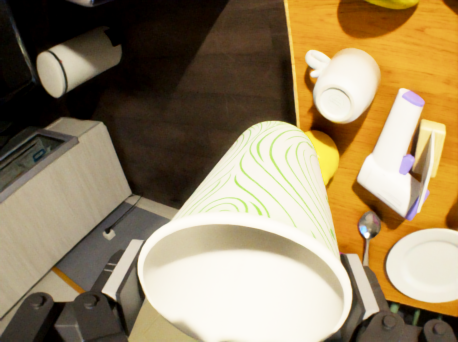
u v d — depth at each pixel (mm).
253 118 1461
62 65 1353
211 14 1245
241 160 138
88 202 2116
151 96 1745
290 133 173
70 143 1903
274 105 1359
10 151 2026
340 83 304
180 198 2174
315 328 122
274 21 1124
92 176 2106
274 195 109
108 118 2109
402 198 373
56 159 1849
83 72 1475
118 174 2305
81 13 1646
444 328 78
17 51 1763
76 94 2173
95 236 2193
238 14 1183
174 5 1307
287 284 155
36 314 83
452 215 399
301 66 415
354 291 104
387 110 381
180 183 2072
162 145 1946
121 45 1611
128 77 1756
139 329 1620
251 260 174
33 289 1832
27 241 1733
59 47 1373
